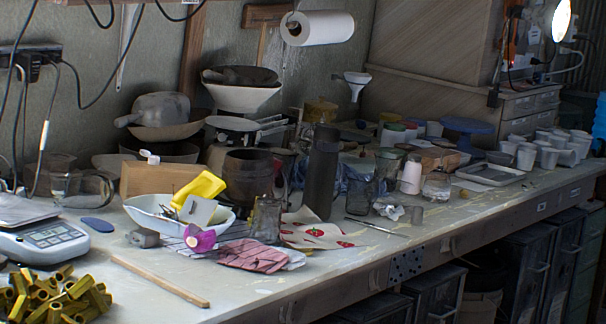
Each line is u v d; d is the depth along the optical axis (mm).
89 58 3301
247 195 3099
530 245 3970
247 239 2913
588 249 4797
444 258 3427
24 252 2593
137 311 2459
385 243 3140
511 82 4540
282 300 2718
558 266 4271
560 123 5217
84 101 3324
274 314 2702
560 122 5216
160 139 3469
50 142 3248
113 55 3380
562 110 5254
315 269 2864
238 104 3637
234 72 3734
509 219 3783
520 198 3809
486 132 4210
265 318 2672
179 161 3393
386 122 4168
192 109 3669
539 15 4208
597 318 5002
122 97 3454
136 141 3530
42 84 3172
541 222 4187
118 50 3393
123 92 3452
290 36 3736
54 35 3168
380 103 4586
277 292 2683
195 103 3751
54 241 2649
